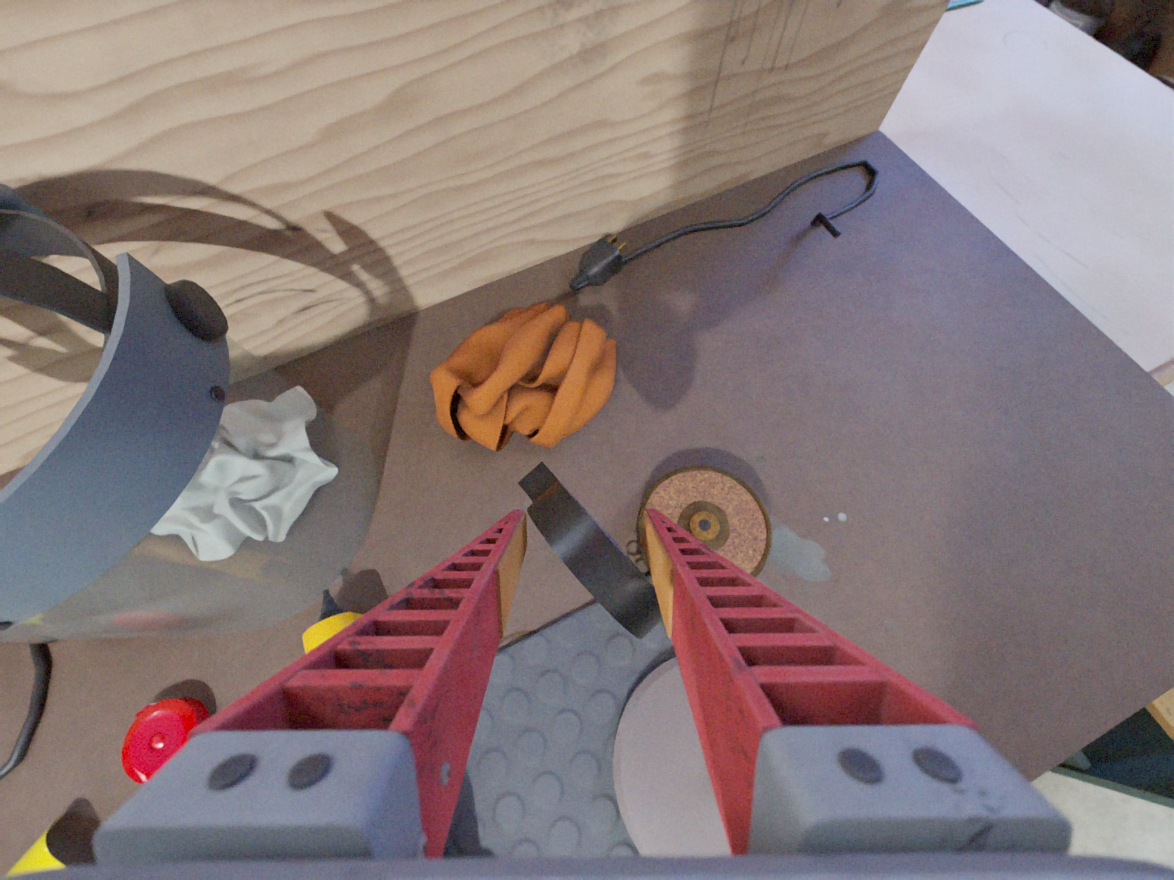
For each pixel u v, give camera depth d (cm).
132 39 21.9
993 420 38.4
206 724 5.9
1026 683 31.2
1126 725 87.0
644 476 37.5
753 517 33.2
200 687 32.6
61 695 32.7
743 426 38.9
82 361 34.1
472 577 10.7
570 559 14.4
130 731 30.5
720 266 45.2
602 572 14.2
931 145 64.7
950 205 47.3
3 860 29.3
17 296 16.7
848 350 41.3
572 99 33.6
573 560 14.3
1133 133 64.4
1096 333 41.2
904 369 40.4
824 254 45.4
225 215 30.0
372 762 5.4
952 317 42.3
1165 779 72.7
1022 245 57.7
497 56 29.2
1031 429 38.0
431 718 6.6
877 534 35.2
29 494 15.5
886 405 39.2
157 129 25.0
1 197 22.6
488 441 36.1
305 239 33.7
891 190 48.3
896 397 39.4
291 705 6.9
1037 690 31.1
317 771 5.2
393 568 35.3
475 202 37.3
